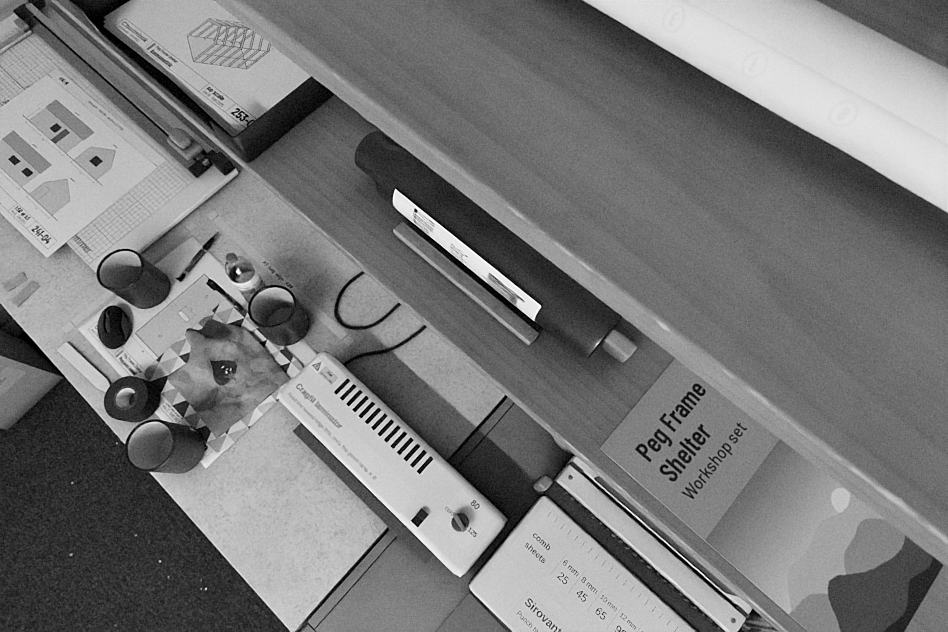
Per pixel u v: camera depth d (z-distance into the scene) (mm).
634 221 244
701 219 244
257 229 1176
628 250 239
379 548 959
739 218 244
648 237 241
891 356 222
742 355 222
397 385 1059
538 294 517
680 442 525
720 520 501
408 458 921
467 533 881
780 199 247
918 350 223
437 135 260
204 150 1183
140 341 1089
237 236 1170
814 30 220
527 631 826
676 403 538
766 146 257
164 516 1830
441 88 269
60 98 1270
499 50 277
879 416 214
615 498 881
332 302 1118
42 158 1214
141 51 685
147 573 1771
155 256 1154
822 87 222
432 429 1030
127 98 1271
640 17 252
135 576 1768
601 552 864
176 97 644
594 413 536
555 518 881
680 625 829
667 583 854
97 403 1048
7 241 1167
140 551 1794
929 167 215
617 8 256
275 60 680
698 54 245
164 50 685
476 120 263
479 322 569
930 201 228
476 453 1014
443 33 281
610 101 266
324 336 1093
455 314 572
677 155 255
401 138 272
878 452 209
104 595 1749
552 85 270
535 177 252
